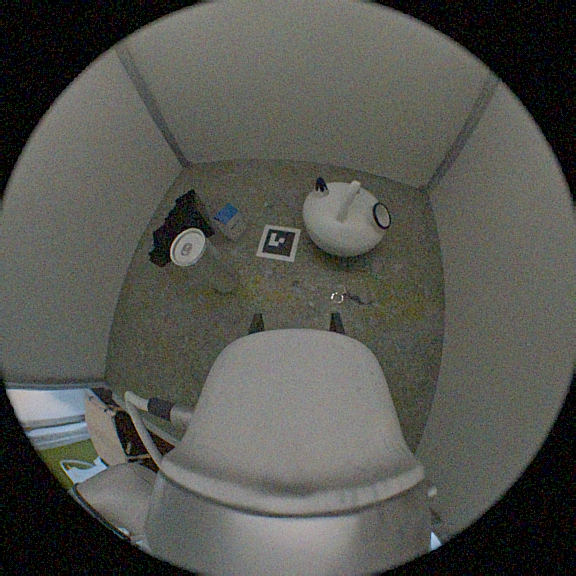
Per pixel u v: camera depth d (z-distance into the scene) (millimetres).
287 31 93
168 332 347
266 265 373
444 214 334
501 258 158
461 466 98
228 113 319
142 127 268
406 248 362
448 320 295
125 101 160
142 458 832
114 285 366
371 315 329
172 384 314
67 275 208
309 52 143
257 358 52
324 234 287
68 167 125
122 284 395
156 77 156
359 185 241
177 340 341
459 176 250
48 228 130
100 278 314
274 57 162
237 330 339
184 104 271
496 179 138
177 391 309
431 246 359
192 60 141
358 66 152
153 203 442
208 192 453
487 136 115
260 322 92
